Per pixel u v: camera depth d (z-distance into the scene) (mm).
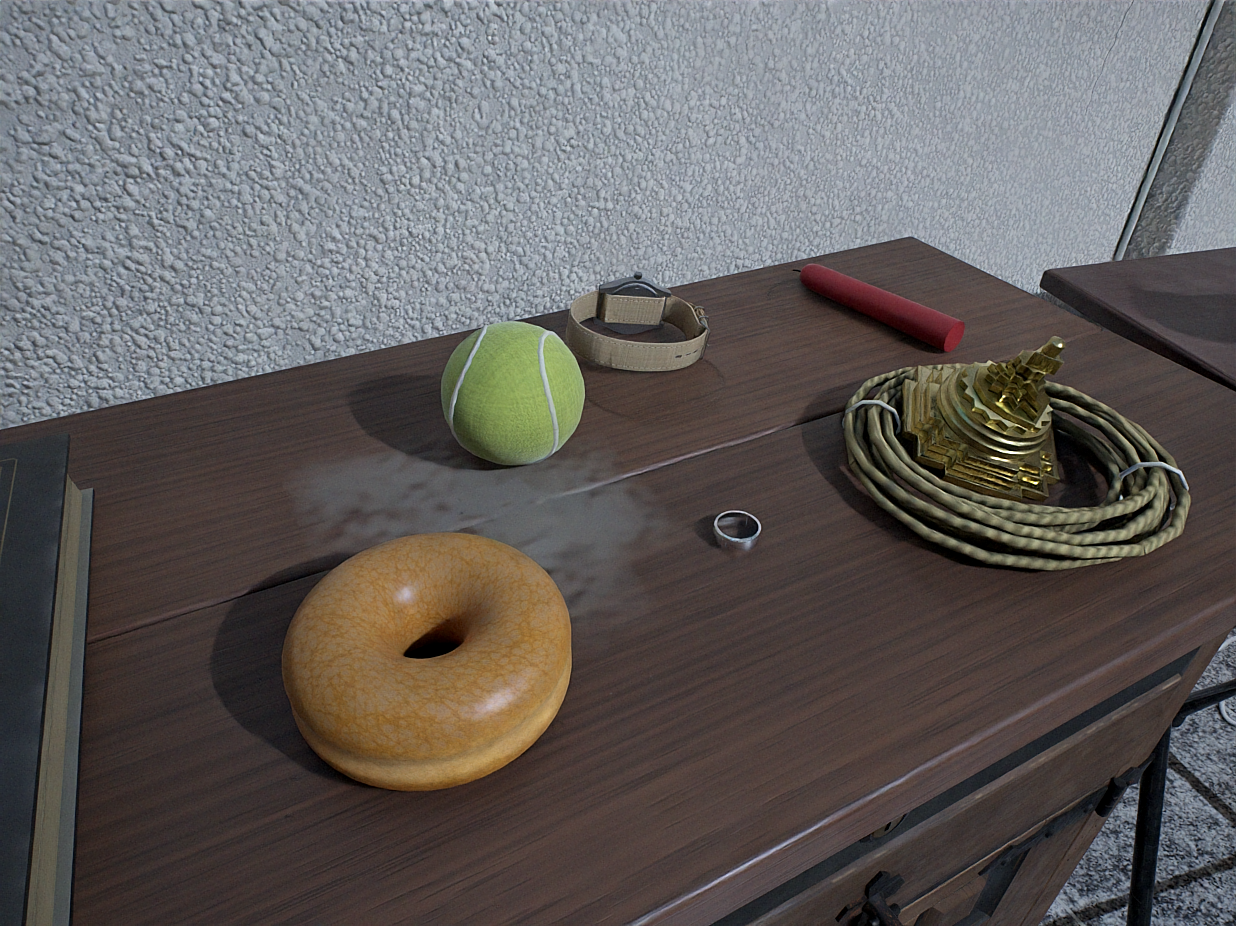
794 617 333
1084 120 717
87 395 453
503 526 371
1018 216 743
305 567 348
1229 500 400
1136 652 324
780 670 312
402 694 248
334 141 444
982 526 351
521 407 365
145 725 285
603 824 261
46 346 431
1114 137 748
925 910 475
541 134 496
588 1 468
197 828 257
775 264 637
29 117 378
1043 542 344
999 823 406
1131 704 413
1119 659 321
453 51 448
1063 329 538
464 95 463
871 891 359
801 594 343
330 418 436
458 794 268
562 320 530
